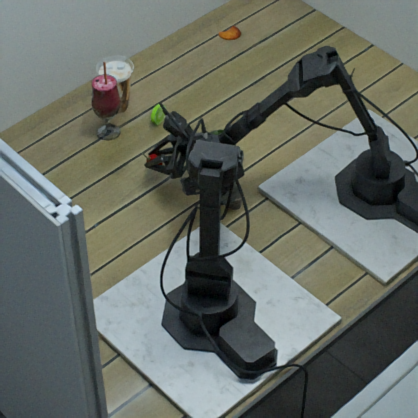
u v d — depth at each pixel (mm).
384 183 2683
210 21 3278
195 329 2457
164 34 3217
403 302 3549
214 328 2446
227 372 2408
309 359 2502
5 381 2198
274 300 2544
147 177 2836
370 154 2751
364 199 2739
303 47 3194
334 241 2665
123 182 2824
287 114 2997
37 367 1983
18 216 1666
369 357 3403
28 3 2768
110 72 2929
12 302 1900
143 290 2565
